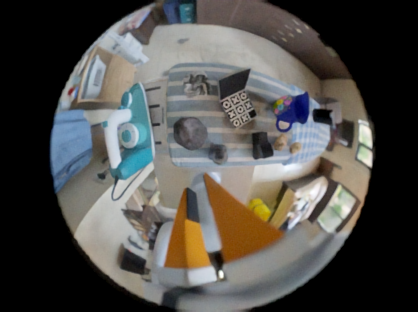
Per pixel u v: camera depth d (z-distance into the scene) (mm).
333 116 184
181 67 217
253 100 274
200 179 341
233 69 233
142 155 232
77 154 206
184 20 392
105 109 643
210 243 146
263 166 1441
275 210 1684
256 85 255
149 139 272
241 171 409
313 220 1434
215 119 287
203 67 225
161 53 724
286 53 743
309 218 1643
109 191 270
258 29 459
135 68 732
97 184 258
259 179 1526
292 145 331
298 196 1201
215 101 268
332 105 441
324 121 229
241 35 669
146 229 1008
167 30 518
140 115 243
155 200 1202
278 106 232
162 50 703
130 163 185
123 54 385
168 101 253
